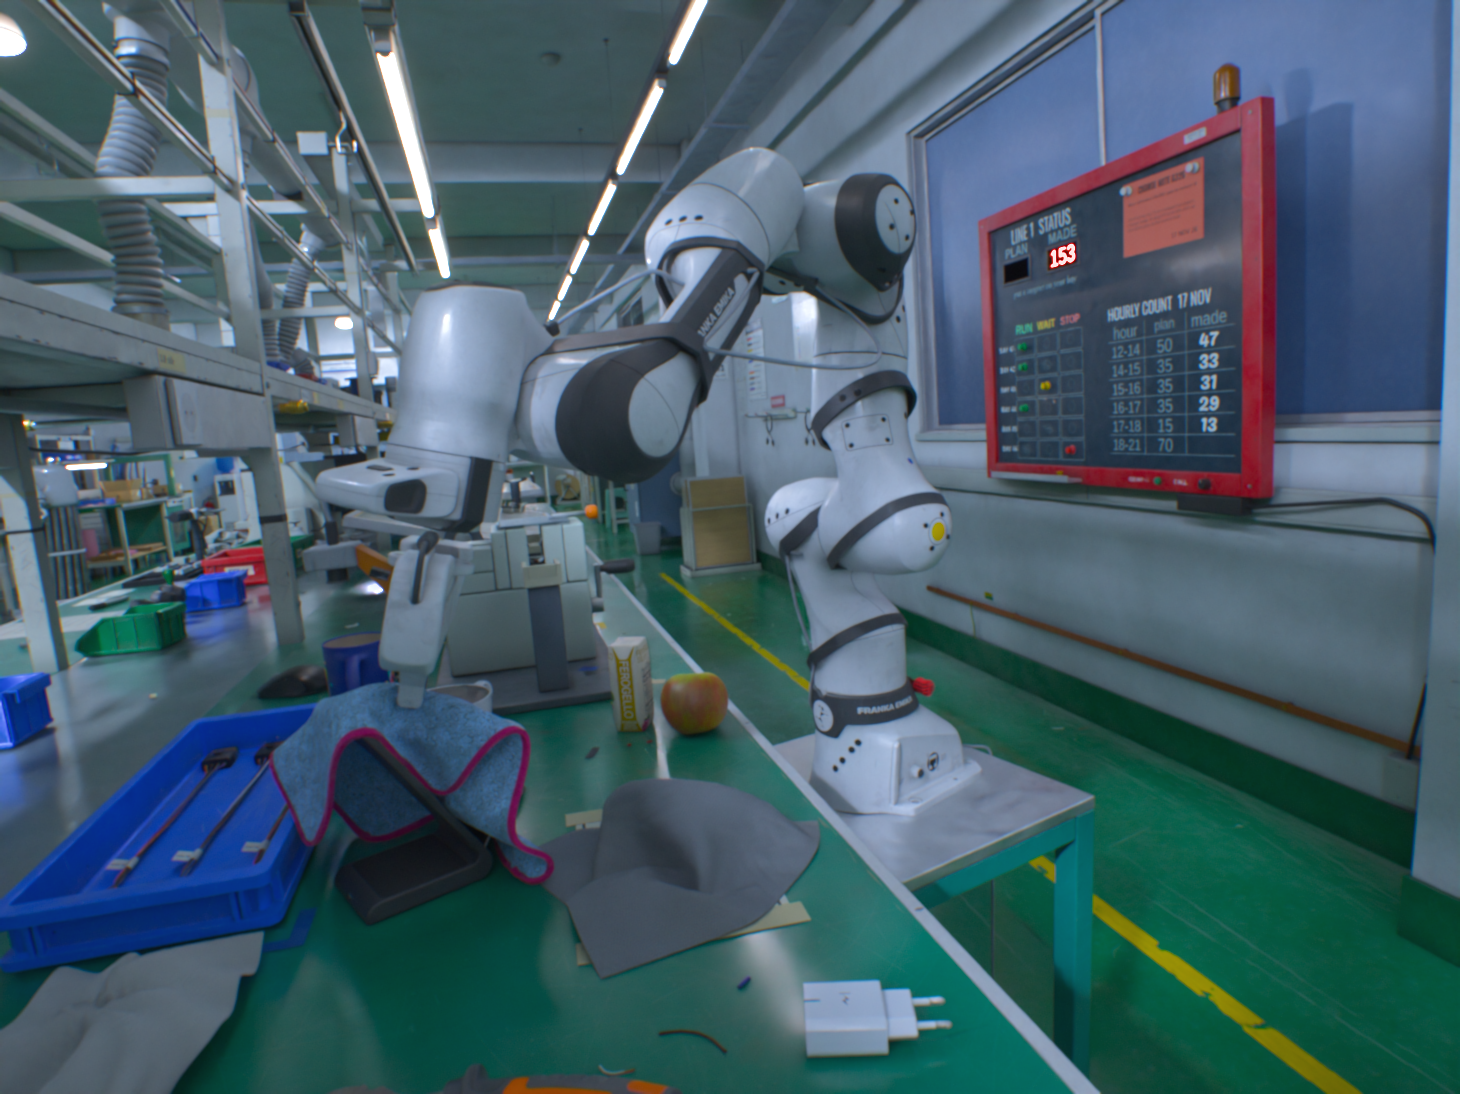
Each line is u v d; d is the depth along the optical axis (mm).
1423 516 1726
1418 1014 1414
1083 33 2685
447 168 6110
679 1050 440
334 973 523
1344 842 1994
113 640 1477
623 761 850
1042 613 3159
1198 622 2421
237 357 1286
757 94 4421
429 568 540
